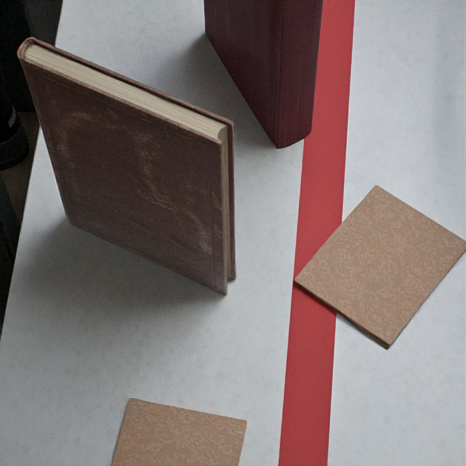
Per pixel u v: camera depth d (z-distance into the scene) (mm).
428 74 1101
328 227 1029
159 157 846
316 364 971
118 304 998
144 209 932
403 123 1077
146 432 939
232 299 999
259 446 940
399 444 939
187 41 1122
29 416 954
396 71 1103
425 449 937
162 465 927
